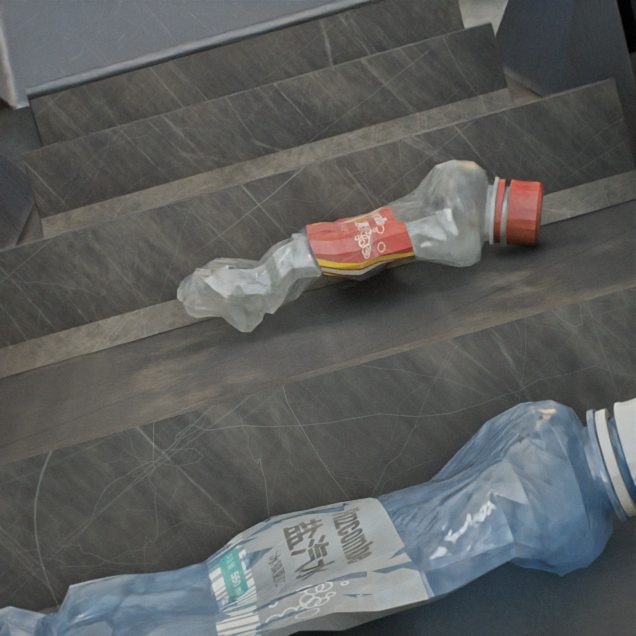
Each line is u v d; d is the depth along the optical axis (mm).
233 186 985
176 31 1607
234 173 1379
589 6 1070
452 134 987
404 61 1380
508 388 597
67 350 983
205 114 1378
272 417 594
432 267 960
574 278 864
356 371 593
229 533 600
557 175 994
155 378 894
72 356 980
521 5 1536
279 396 593
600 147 993
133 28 1614
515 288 875
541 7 1457
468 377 595
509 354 595
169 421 592
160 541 599
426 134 986
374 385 594
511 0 1584
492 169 991
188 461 595
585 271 871
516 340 594
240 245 990
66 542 597
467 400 597
